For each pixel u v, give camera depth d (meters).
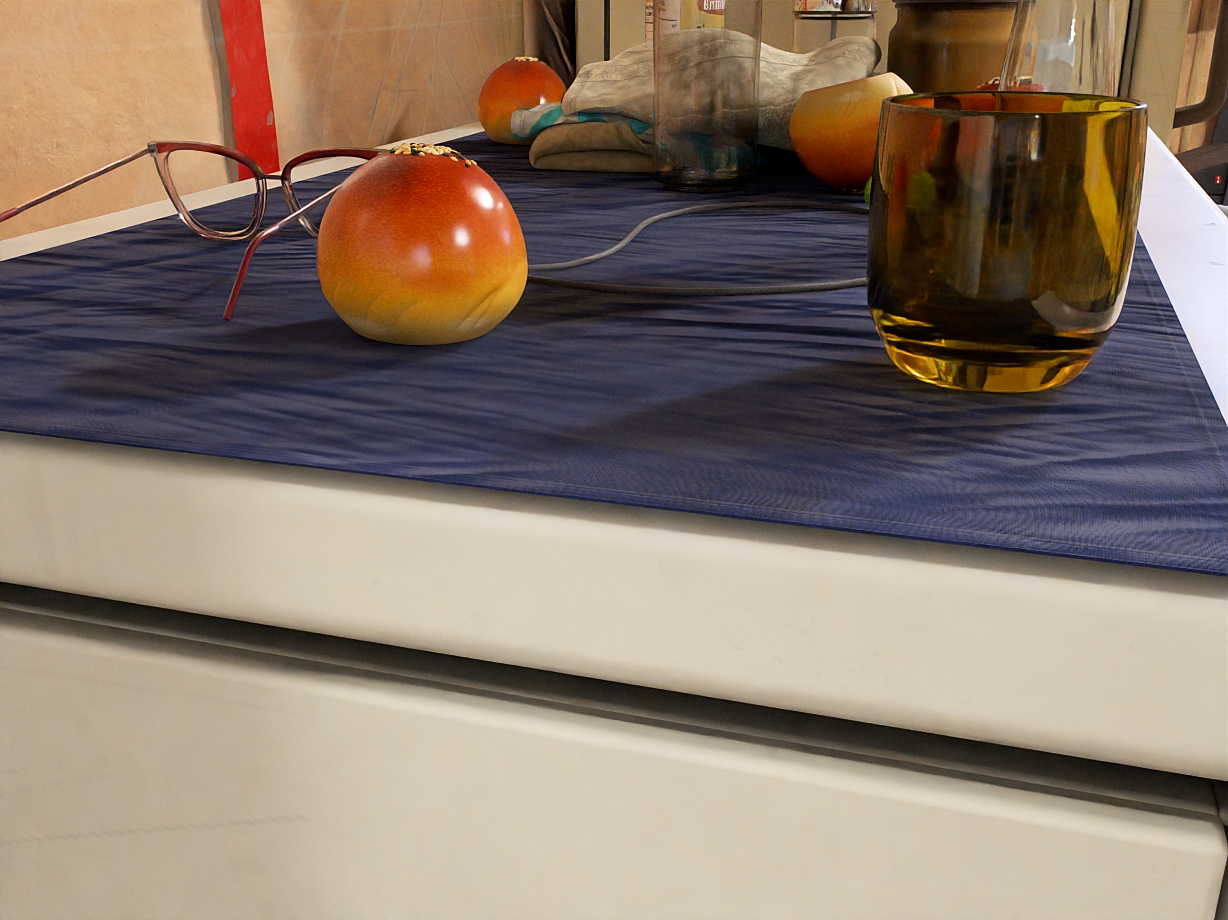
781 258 0.567
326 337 0.445
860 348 0.425
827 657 0.300
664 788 0.333
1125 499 0.299
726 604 0.303
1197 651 0.271
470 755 0.350
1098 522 0.286
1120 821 0.298
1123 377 0.391
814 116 0.705
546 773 0.344
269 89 1.025
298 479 0.334
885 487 0.307
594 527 0.309
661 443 0.338
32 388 0.390
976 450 0.331
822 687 0.303
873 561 0.289
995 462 0.323
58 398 0.380
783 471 0.318
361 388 0.387
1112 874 0.300
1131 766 0.316
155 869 0.409
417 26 1.280
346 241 0.414
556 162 0.843
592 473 0.318
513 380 0.394
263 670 0.368
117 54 0.861
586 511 0.310
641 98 0.809
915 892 0.320
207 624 0.391
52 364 0.415
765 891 0.334
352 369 0.407
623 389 0.384
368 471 0.320
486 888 0.366
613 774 0.337
